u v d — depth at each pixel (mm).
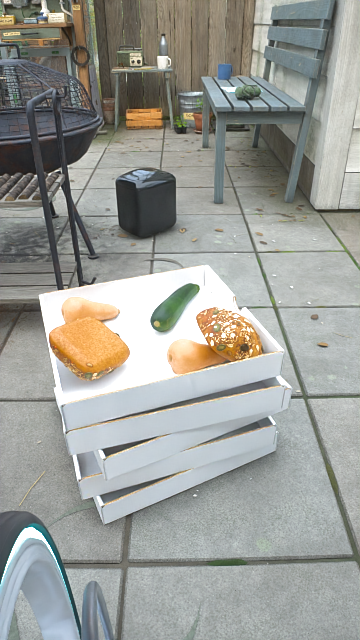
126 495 807
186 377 734
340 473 911
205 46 3734
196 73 3851
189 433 800
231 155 2996
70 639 450
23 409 1069
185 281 1056
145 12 3589
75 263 1433
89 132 1523
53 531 811
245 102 2030
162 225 1885
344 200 2091
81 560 767
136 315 976
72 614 438
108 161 2898
